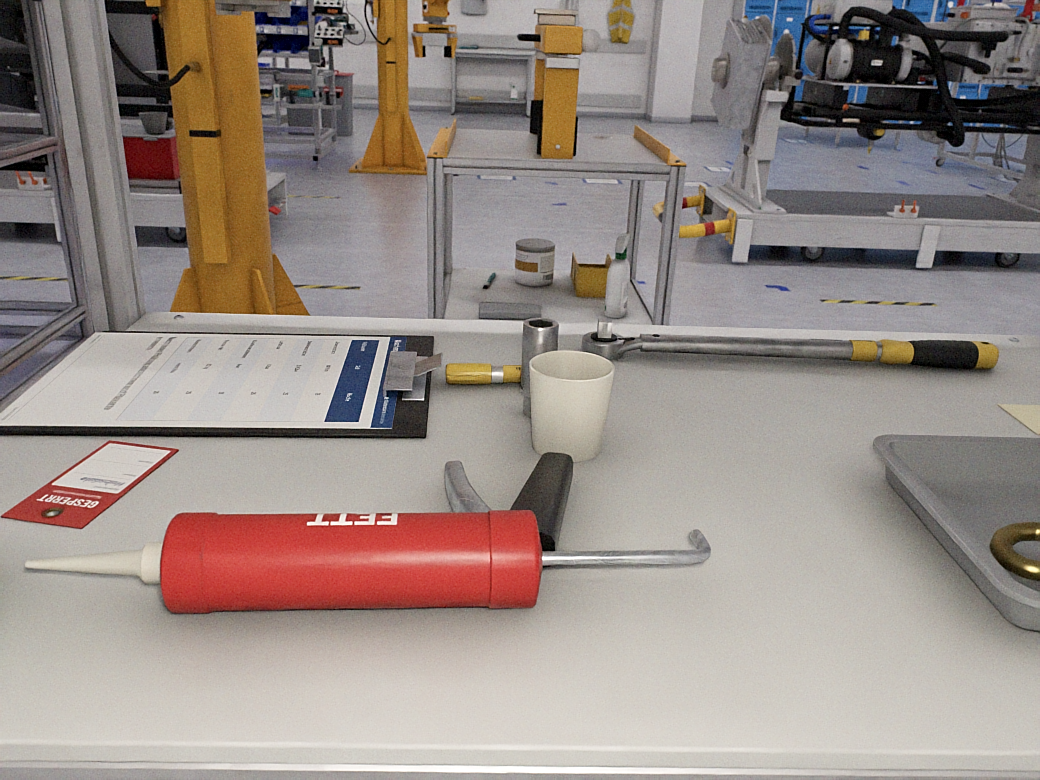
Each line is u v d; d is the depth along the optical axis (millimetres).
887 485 622
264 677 419
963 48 4272
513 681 423
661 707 410
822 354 840
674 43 11076
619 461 641
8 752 379
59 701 400
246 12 2361
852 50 4270
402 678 422
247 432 655
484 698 411
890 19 4203
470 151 2274
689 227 4518
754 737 395
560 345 870
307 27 6585
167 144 2740
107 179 831
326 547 443
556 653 443
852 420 725
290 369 772
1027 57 4240
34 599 468
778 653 449
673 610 479
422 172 6865
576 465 633
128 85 4346
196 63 2278
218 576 436
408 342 850
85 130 825
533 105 2633
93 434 647
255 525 449
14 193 4343
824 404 754
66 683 410
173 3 2291
